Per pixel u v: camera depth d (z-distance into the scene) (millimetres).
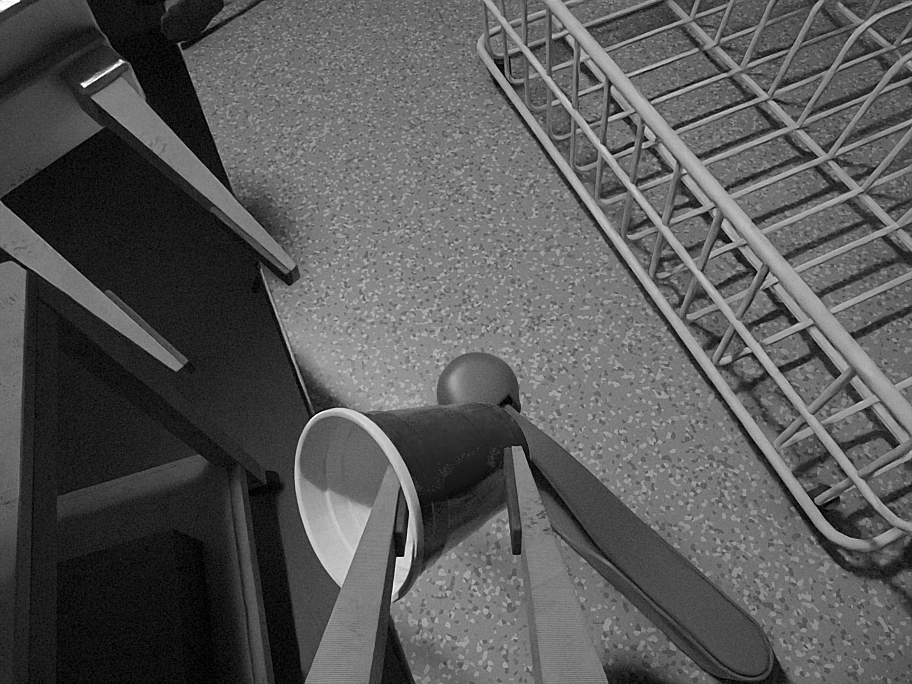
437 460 153
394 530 138
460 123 452
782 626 294
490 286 388
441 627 301
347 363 368
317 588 1187
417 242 406
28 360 576
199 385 1396
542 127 446
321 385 363
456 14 507
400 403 355
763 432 336
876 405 318
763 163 420
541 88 464
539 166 430
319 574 1199
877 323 362
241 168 443
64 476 1316
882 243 387
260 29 512
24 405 551
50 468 565
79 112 215
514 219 410
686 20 454
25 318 592
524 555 133
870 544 285
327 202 425
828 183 410
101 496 1060
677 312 372
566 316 375
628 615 299
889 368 349
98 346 717
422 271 395
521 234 404
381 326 379
